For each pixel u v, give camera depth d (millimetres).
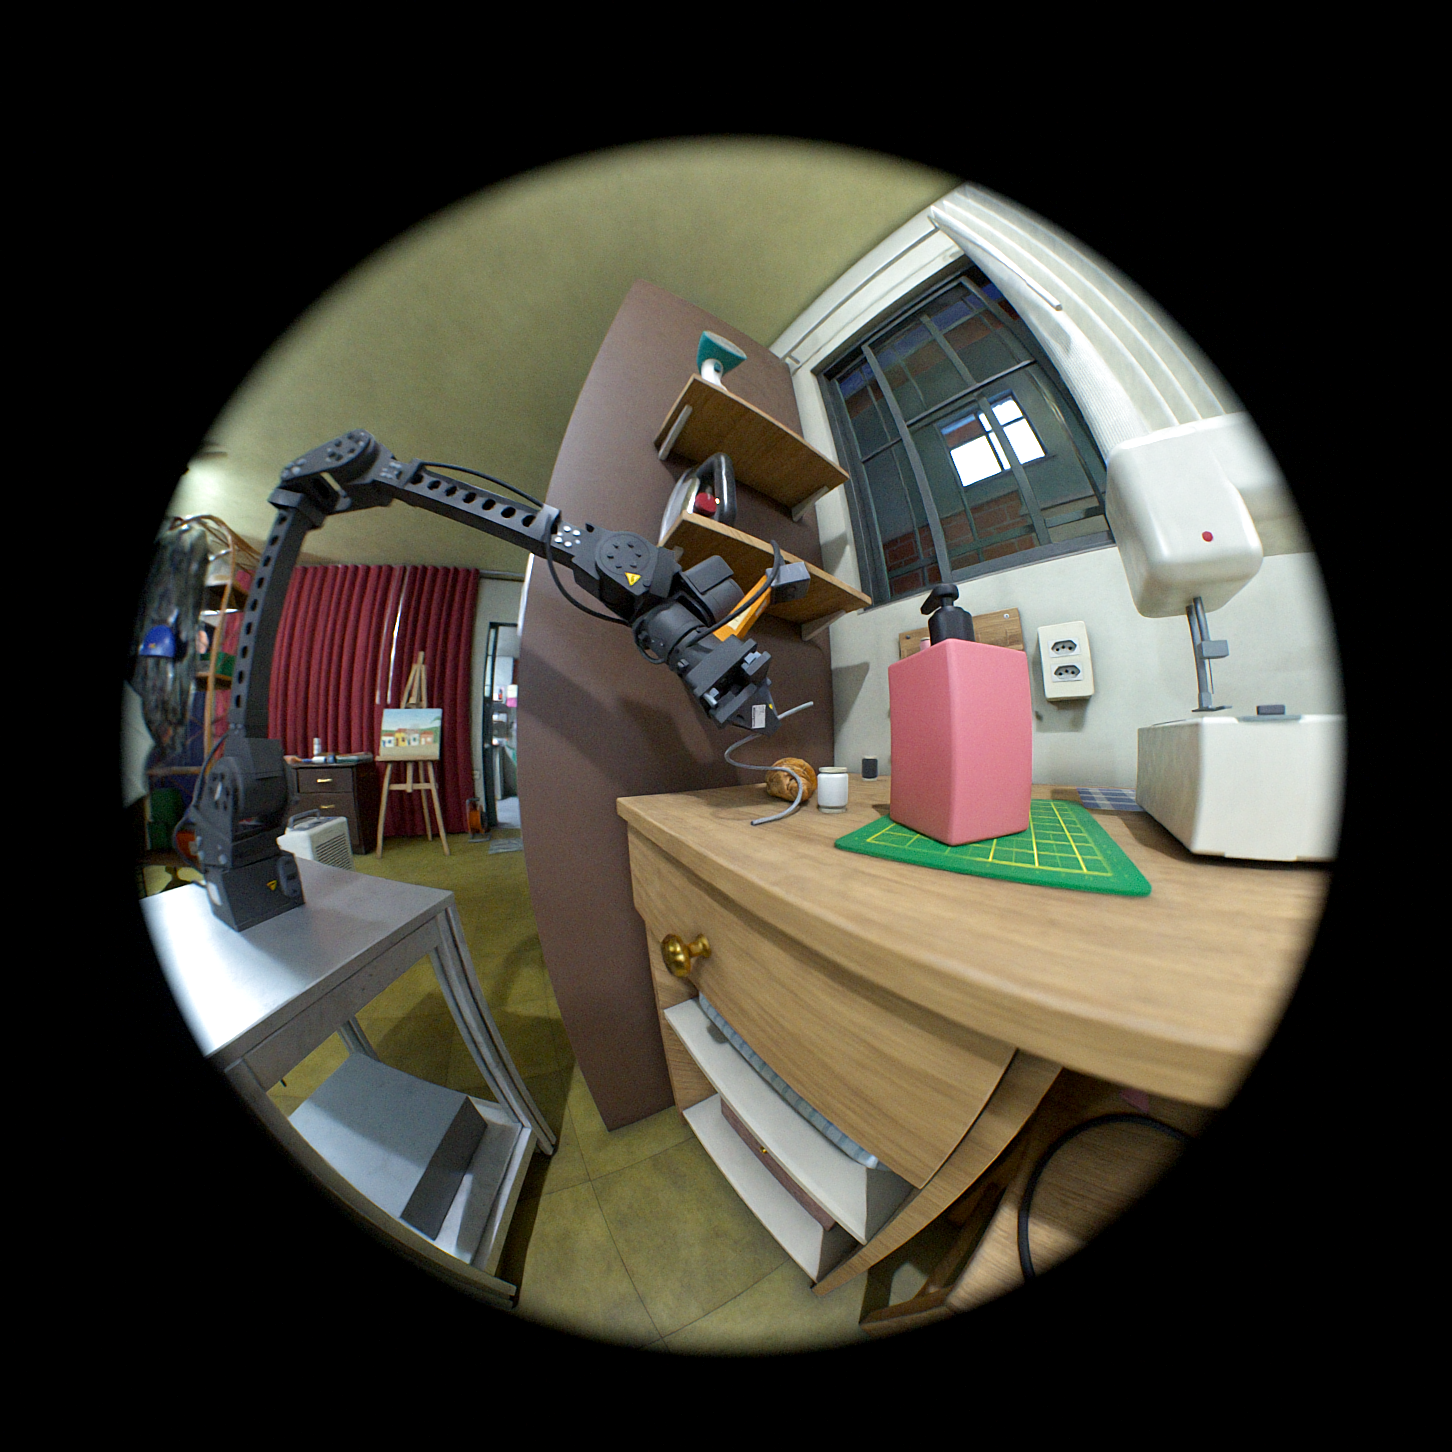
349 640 1532
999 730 155
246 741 105
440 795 2103
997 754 155
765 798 374
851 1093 93
